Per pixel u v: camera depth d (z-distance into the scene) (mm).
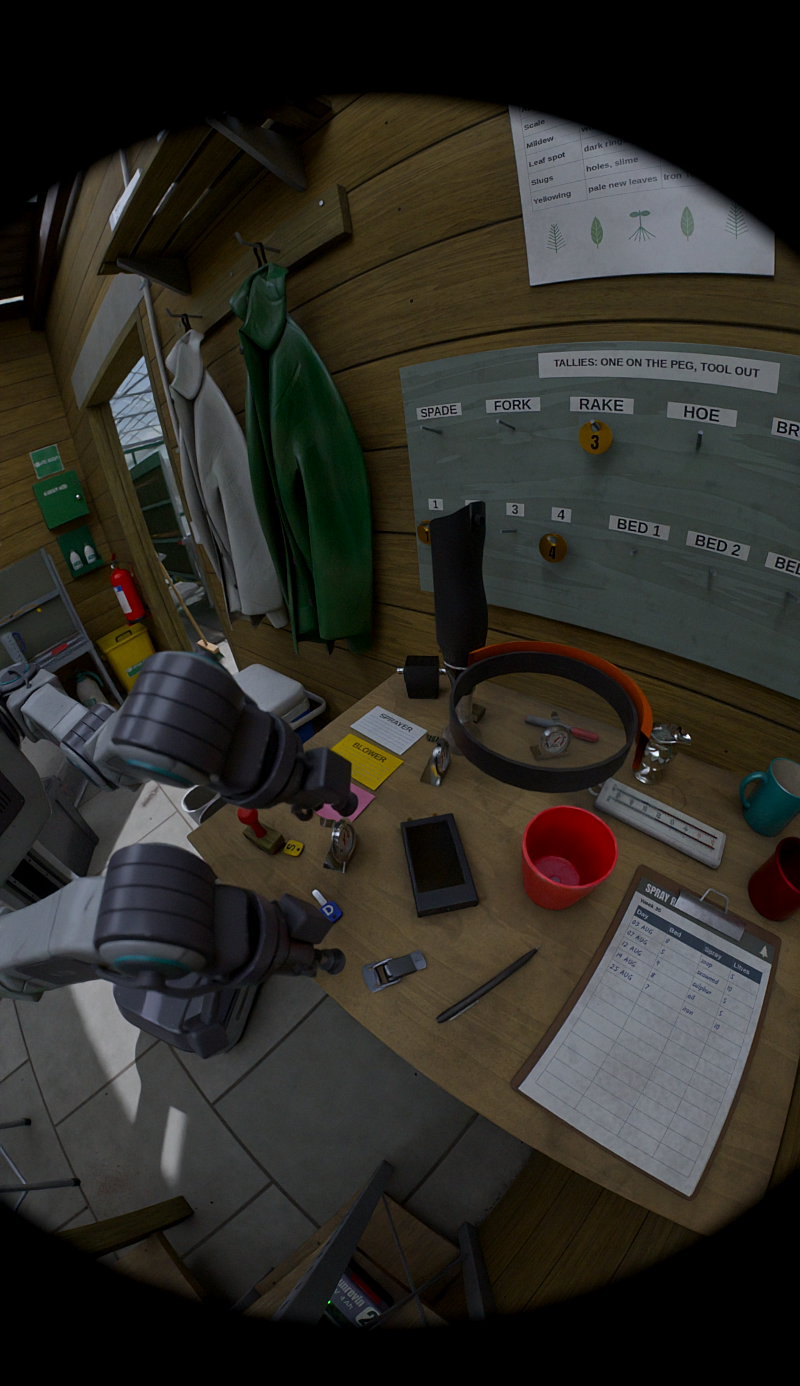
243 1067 860
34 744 1566
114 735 173
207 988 171
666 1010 270
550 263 268
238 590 1027
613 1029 273
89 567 2230
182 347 606
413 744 658
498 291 332
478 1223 463
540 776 293
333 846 456
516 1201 447
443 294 374
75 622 2329
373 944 399
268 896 460
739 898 339
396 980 358
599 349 307
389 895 447
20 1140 524
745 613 367
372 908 436
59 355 1313
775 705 396
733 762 484
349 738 687
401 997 346
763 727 423
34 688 471
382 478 661
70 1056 811
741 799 417
